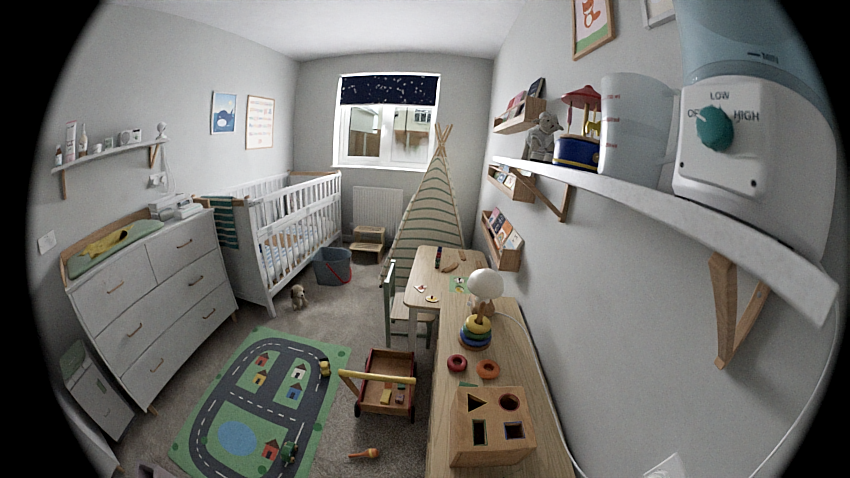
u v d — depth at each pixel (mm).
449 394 565
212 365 905
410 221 2068
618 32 330
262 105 1750
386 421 951
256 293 1406
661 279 295
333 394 1034
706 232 75
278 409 842
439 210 2057
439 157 2026
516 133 1301
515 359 699
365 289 2035
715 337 156
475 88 2249
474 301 914
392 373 1180
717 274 81
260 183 1985
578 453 361
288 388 983
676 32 166
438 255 1673
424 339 1558
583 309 537
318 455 691
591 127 332
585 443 357
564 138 365
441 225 2065
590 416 383
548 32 737
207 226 1015
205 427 537
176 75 662
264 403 841
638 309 342
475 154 2522
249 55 1303
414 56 2127
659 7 167
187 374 746
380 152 2697
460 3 1113
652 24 207
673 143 262
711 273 89
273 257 1474
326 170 2627
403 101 2356
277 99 1960
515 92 1322
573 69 594
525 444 328
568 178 254
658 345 269
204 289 994
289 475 541
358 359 1309
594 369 431
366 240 2730
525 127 1015
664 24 184
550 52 752
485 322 744
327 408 943
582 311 540
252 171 1875
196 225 920
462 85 2243
